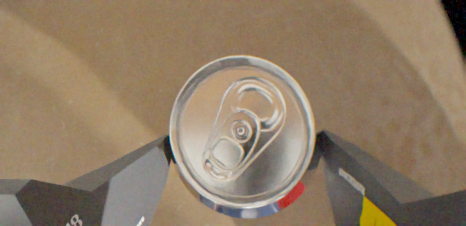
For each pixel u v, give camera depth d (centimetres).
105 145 26.0
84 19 26.5
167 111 21.2
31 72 33.2
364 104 9.5
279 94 6.5
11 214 6.2
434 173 5.0
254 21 14.6
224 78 7.7
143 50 22.1
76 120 28.4
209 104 8.3
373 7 6.6
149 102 22.3
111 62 24.7
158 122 21.9
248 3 14.5
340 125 11.2
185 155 9.3
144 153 9.1
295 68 13.1
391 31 6.0
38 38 32.0
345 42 9.5
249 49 15.4
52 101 30.8
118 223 8.4
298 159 6.2
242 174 7.7
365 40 8.2
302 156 6.2
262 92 6.9
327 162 5.9
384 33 6.6
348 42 9.4
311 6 10.8
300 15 11.7
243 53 15.8
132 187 8.7
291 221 14.4
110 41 24.5
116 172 8.2
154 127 22.2
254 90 7.1
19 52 34.9
